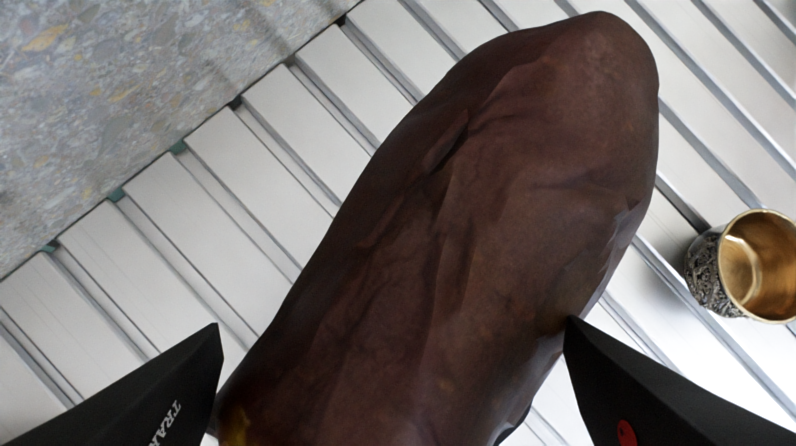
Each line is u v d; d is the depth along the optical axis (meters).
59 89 0.195
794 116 0.372
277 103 0.313
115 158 0.264
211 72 0.267
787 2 0.389
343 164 0.313
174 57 0.234
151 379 0.096
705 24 0.373
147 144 0.276
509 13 0.349
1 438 0.260
